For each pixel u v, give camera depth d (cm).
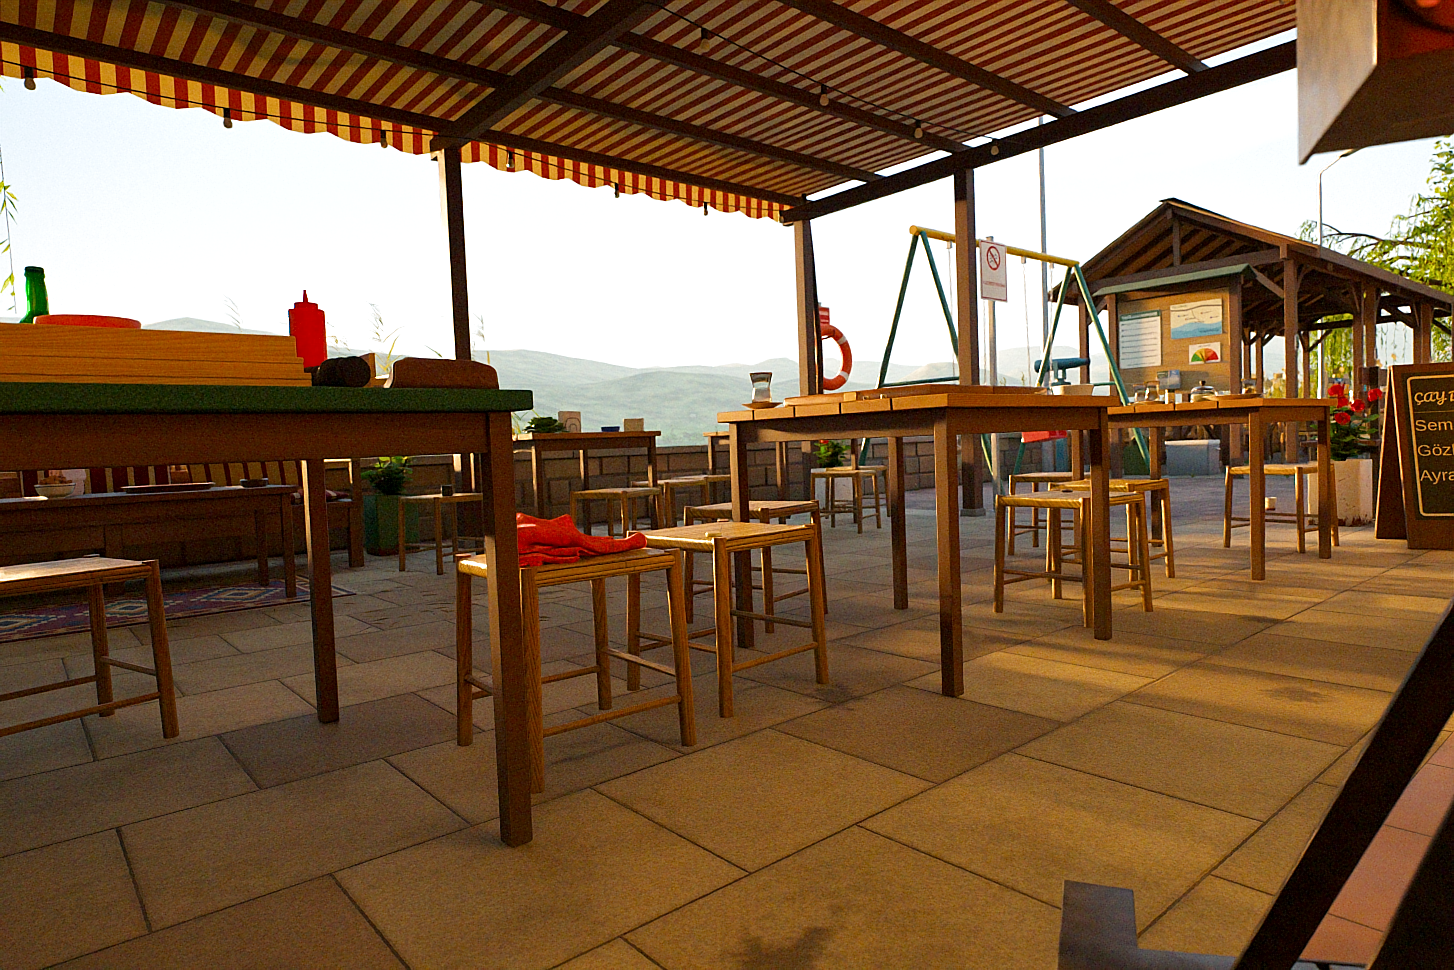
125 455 90.2
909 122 540.0
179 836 128.2
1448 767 135.0
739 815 127.8
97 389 86.0
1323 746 145.7
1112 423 340.7
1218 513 536.4
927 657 214.8
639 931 98.2
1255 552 301.9
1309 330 1571.6
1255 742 148.8
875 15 403.0
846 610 278.0
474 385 121.6
